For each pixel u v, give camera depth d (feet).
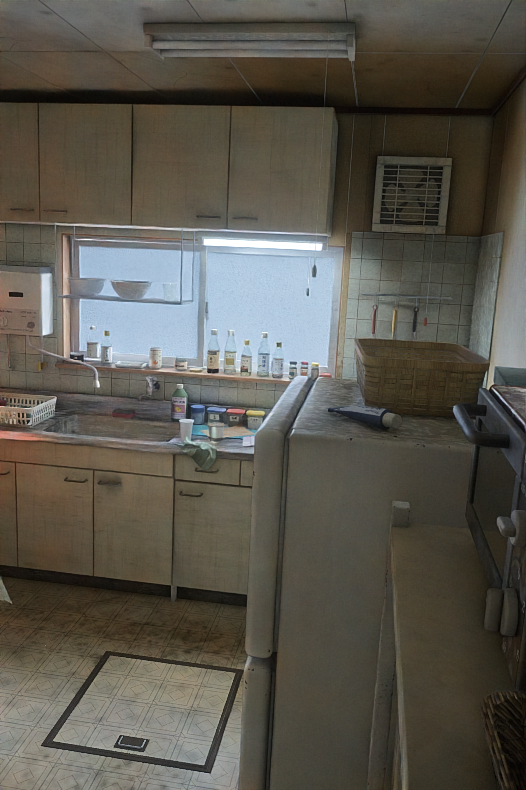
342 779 3.805
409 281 11.297
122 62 8.953
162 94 10.679
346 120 11.014
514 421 2.351
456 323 11.301
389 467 3.438
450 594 2.569
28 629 10.186
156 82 9.934
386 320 11.472
